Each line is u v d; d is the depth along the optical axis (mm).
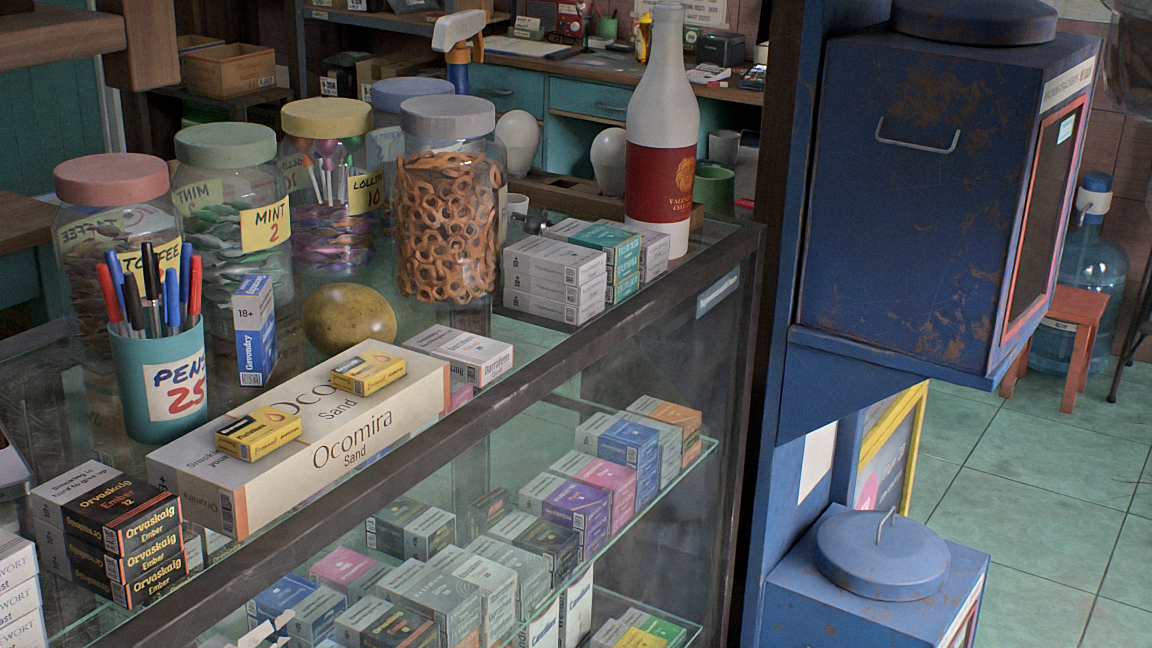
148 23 783
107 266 937
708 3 4164
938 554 1731
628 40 4263
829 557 1728
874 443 2253
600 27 4279
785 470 1710
